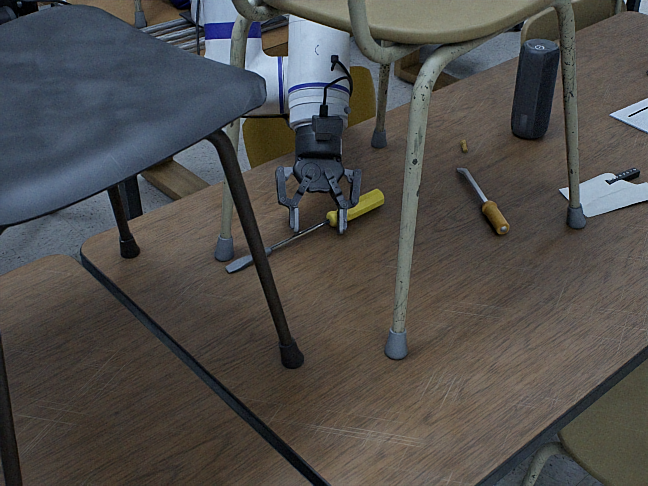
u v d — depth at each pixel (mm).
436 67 964
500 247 1336
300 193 1339
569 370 1113
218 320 1199
